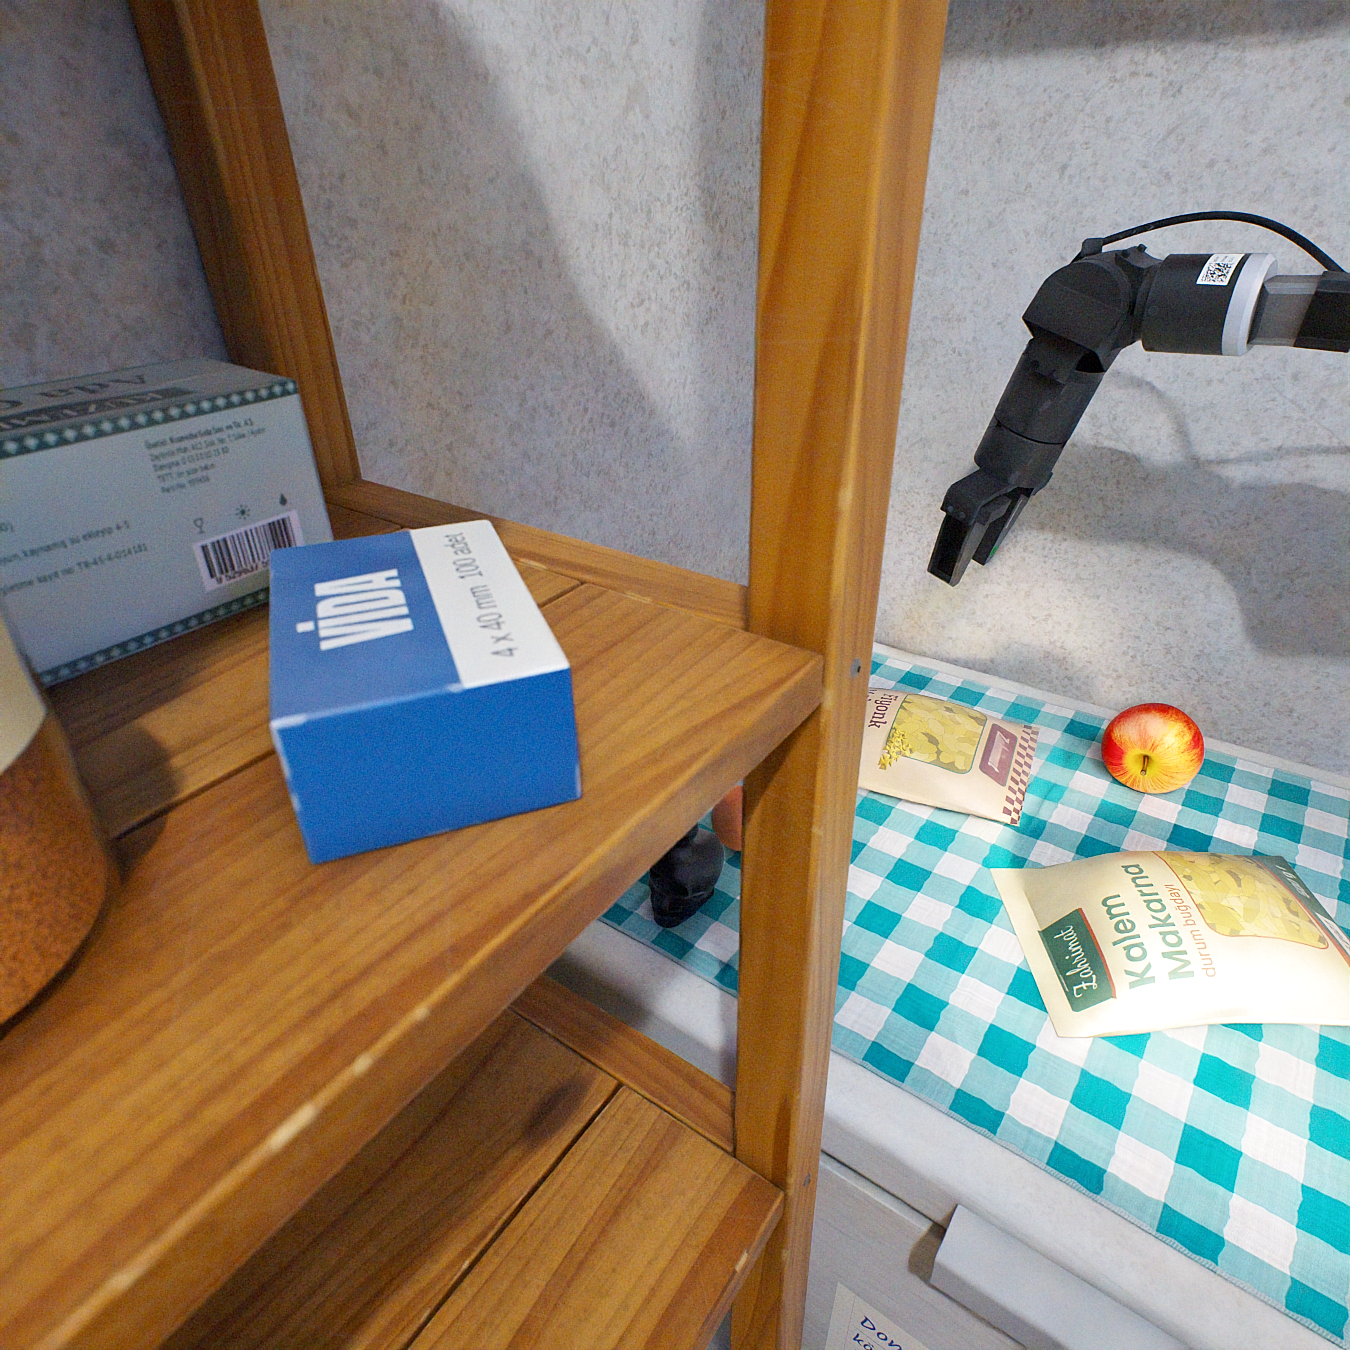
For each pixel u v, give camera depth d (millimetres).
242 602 324
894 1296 593
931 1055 565
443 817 217
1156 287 581
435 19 459
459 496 559
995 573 987
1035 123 794
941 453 964
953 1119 532
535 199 542
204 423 295
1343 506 786
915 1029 582
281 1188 159
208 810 230
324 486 438
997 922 657
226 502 308
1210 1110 535
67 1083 166
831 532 272
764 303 253
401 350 496
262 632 311
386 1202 448
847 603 288
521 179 529
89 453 272
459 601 238
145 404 286
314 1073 166
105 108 360
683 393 718
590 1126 478
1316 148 702
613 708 267
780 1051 402
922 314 915
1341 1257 469
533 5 504
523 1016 538
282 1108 160
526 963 201
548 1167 461
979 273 869
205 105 353
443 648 217
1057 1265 482
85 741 257
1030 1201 493
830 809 332
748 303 756
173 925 197
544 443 606
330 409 429
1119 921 605
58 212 356
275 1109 160
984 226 850
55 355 368
